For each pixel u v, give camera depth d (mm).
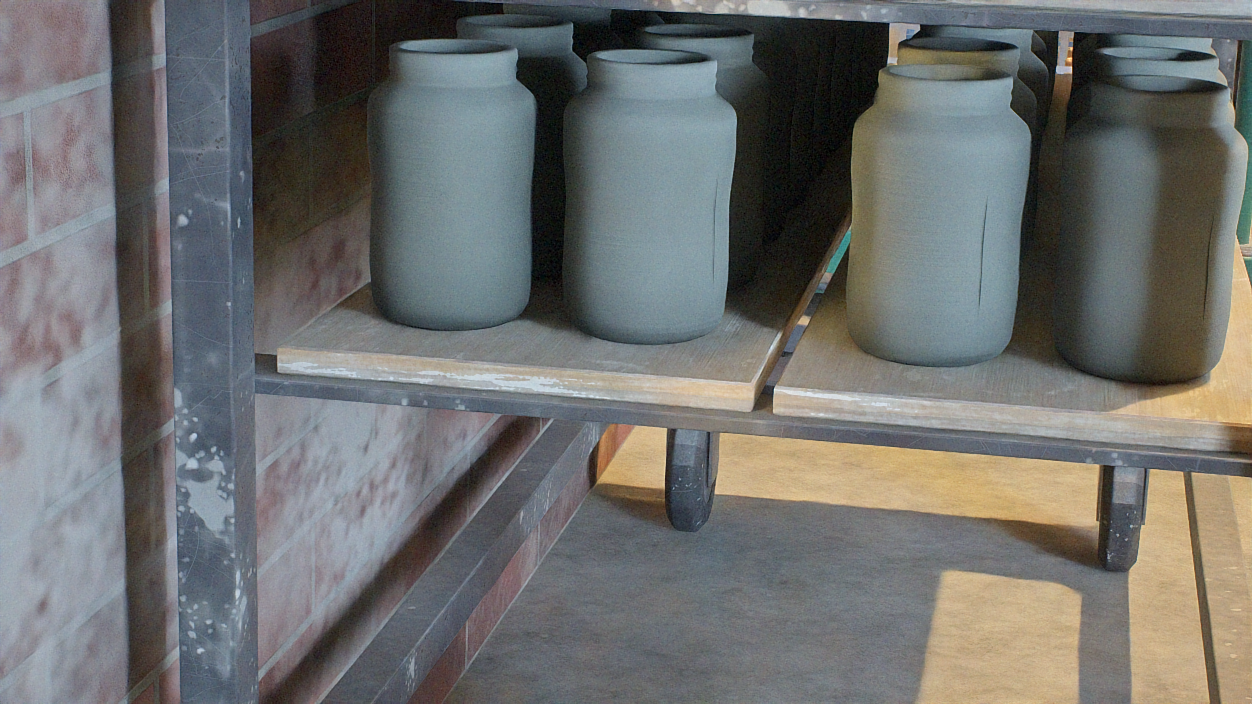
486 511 1661
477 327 1128
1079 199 1060
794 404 1049
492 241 1113
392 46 1116
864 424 1043
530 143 1120
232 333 1054
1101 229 1053
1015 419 1031
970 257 1066
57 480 1054
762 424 1046
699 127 1082
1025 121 1171
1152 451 1015
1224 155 1039
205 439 1069
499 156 1103
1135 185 1038
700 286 1105
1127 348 1059
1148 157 1034
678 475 2132
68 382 1058
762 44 1301
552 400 1067
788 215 1435
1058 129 1795
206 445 1069
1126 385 1068
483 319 1124
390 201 1114
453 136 1092
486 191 1106
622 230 1091
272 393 1089
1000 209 1067
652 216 1087
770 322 1166
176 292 1053
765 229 1325
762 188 1225
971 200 1058
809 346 1121
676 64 1083
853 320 1101
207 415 1066
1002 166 1059
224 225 1041
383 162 1111
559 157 1221
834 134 1643
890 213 1068
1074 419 1026
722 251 1115
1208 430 1015
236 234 1048
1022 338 1149
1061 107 1908
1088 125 1061
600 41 1316
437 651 1462
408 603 1480
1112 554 2077
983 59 1160
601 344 1114
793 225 1405
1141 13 979
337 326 1133
